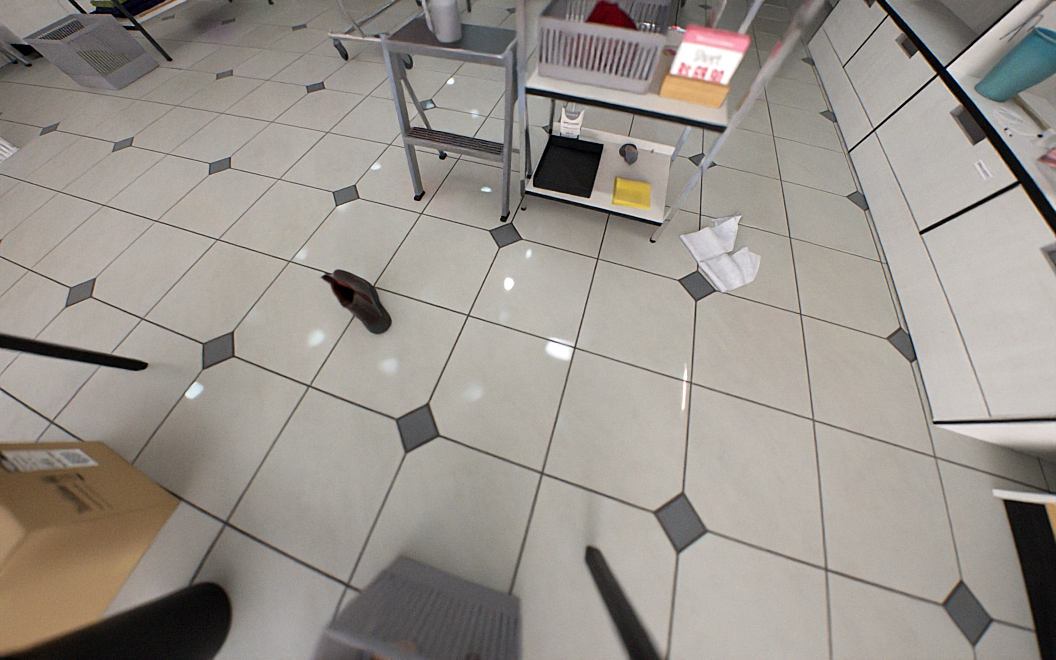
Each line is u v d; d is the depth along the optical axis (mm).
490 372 750
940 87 876
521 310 832
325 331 795
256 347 771
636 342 792
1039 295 567
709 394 730
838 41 1428
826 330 816
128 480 585
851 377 754
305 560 568
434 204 1018
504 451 667
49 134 1252
